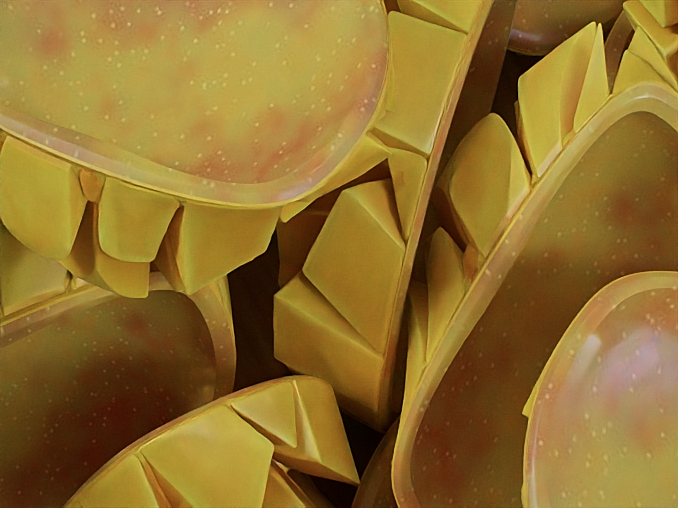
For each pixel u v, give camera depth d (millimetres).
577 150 326
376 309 351
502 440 360
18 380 383
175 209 314
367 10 326
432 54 343
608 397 311
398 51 344
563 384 307
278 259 418
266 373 414
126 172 311
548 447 305
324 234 351
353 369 363
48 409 388
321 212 369
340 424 362
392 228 345
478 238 335
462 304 335
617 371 311
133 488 338
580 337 309
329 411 357
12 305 354
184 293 353
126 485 338
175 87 336
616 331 311
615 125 333
